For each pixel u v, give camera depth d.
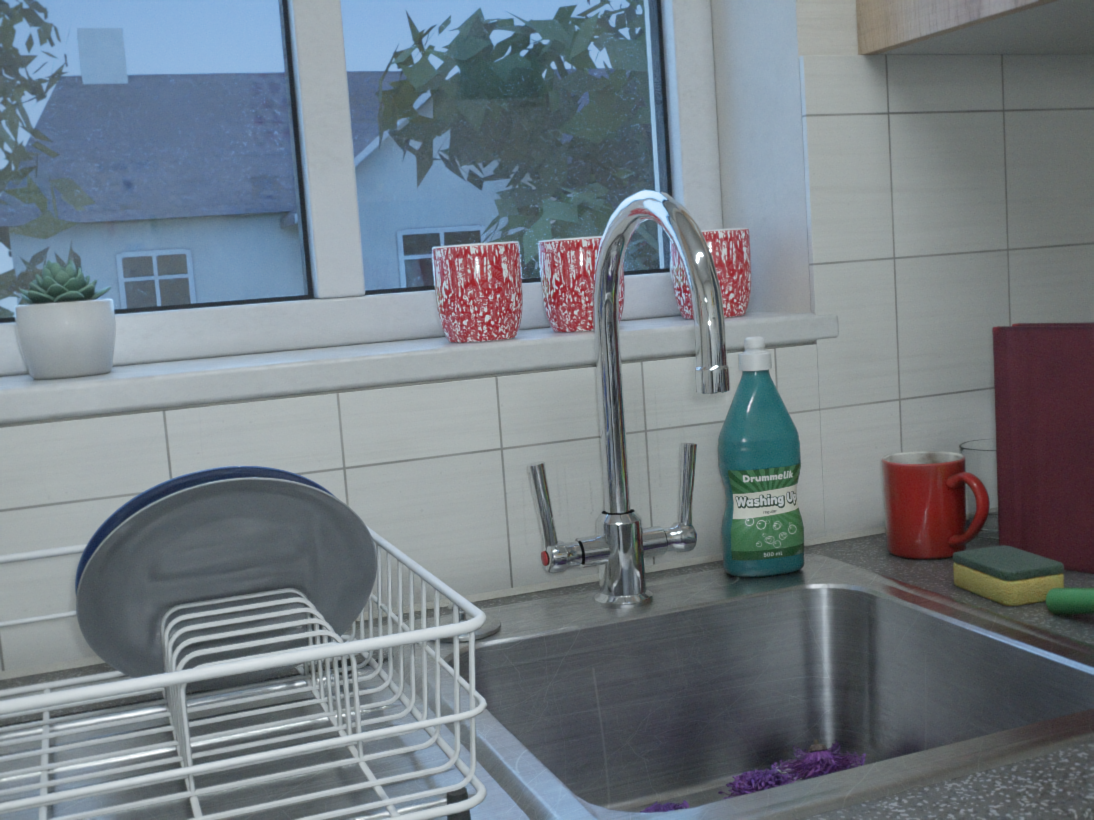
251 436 1.094
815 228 1.280
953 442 1.365
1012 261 1.373
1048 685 0.910
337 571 0.881
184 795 0.719
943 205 1.334
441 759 0.810
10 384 1.061
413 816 0.667
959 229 1.344
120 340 1.218
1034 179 1.375
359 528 0.850
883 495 1.242
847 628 1.134
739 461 1.164
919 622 1.048
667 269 1.454
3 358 1.182
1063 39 1.271
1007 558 1.077
